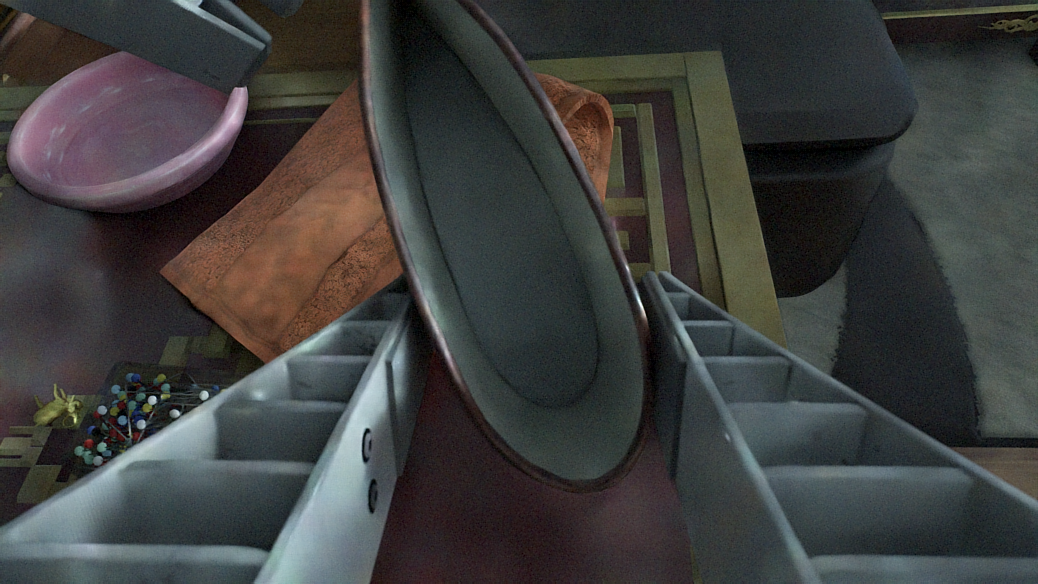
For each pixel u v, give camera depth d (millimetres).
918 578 58
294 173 324
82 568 61
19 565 61
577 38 723
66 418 286
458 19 128
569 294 157
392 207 107
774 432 84
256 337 283
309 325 280
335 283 283
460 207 155
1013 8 1162
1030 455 842
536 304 157
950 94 1225
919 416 876
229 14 122
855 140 658
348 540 80
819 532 73
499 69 125
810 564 58
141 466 74
